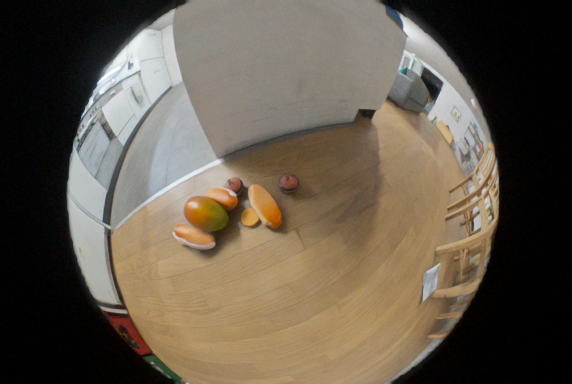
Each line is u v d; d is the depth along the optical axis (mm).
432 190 486
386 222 396
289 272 329
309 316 265
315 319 259
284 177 395
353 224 394
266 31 141
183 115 713
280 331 239
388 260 332
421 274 276
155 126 705
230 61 200
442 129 1451
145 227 341
